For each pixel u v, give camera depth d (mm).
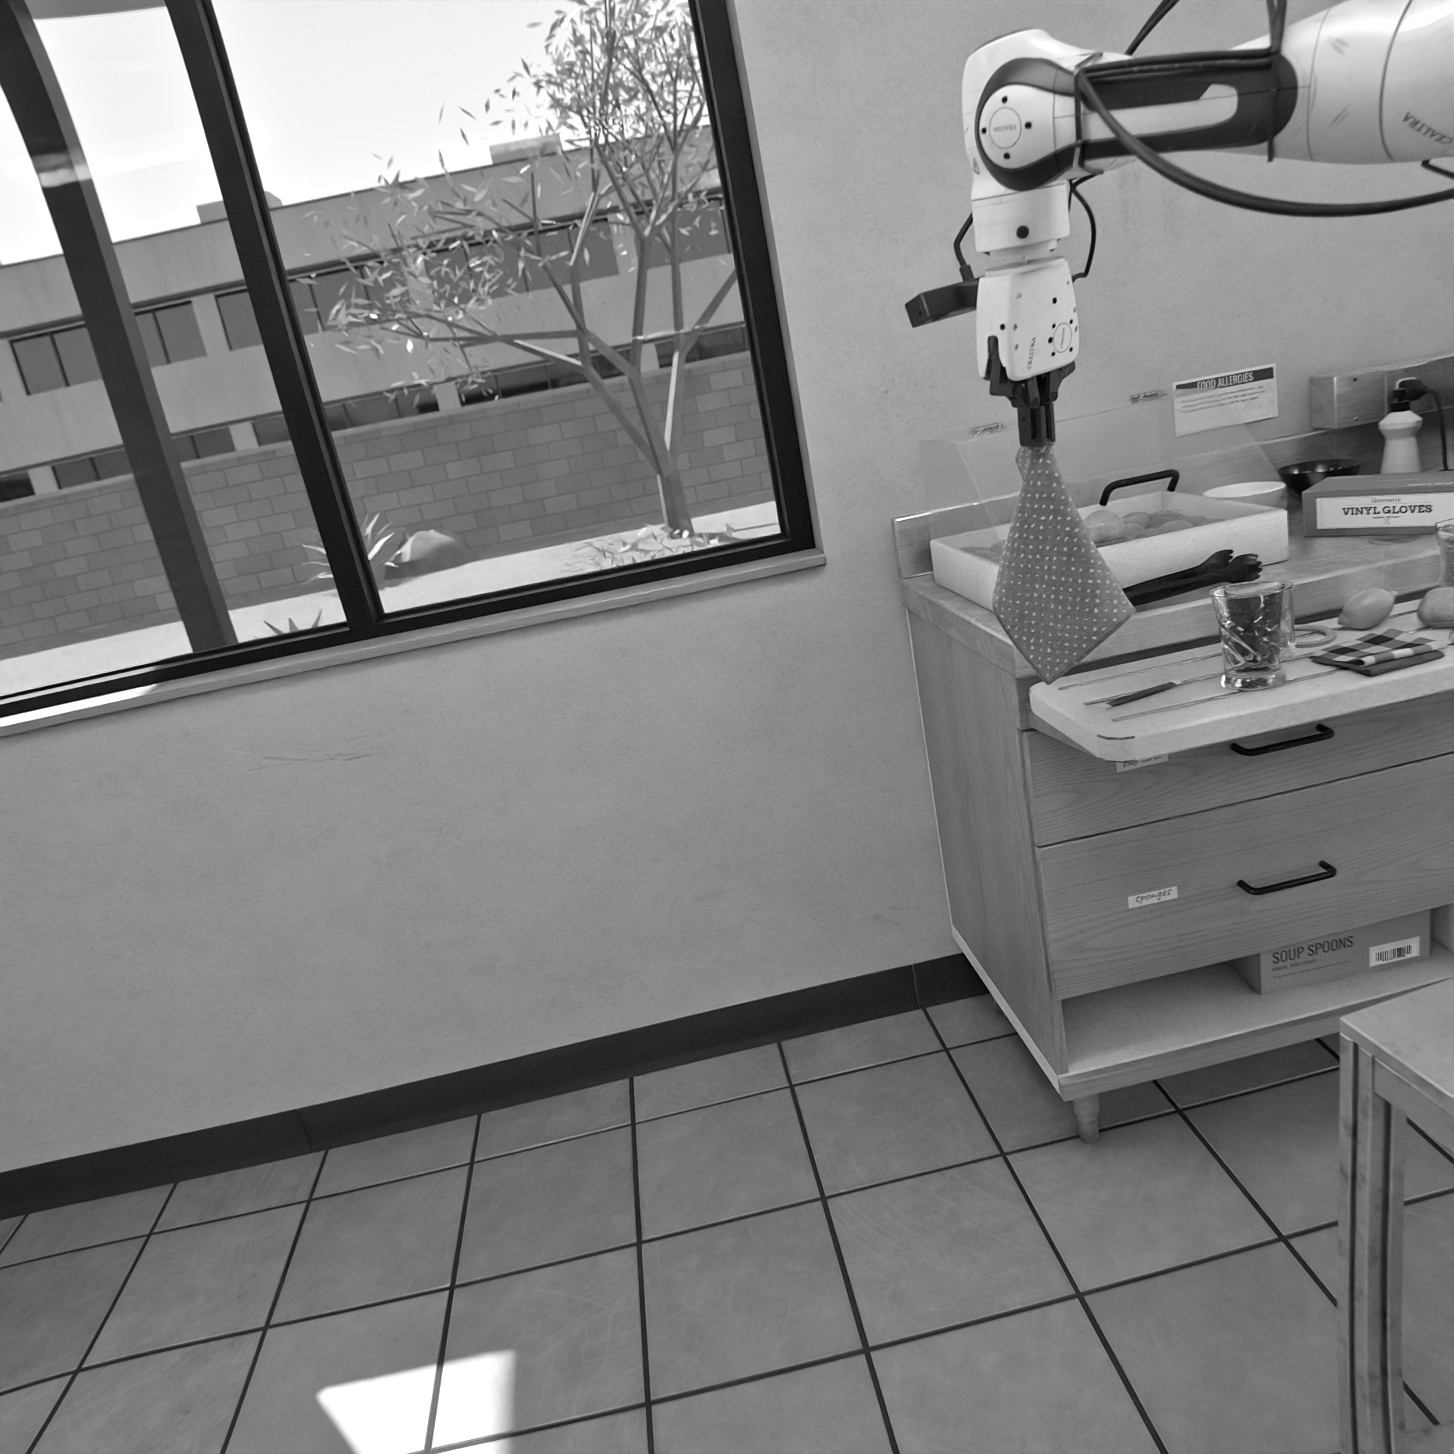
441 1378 1603
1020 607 1169
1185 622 1470
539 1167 2020
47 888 1986
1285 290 1941
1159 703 1302
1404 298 1970
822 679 2047
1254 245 1912
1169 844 1588
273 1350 1707
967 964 2256
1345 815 1610
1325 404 1959
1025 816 1572
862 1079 2083
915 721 2094
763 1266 1696
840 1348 1527
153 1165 2167
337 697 1950
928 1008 2262
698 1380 1520
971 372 1918
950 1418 1391
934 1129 1917
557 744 2022
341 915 2068
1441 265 1960
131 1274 1937
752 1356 1542
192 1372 1691
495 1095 2212
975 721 1716
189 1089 2134
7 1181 2140
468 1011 2157
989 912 1888
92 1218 2109
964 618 1636
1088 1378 1405
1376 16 731
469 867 2071
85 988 2049
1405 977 1764
